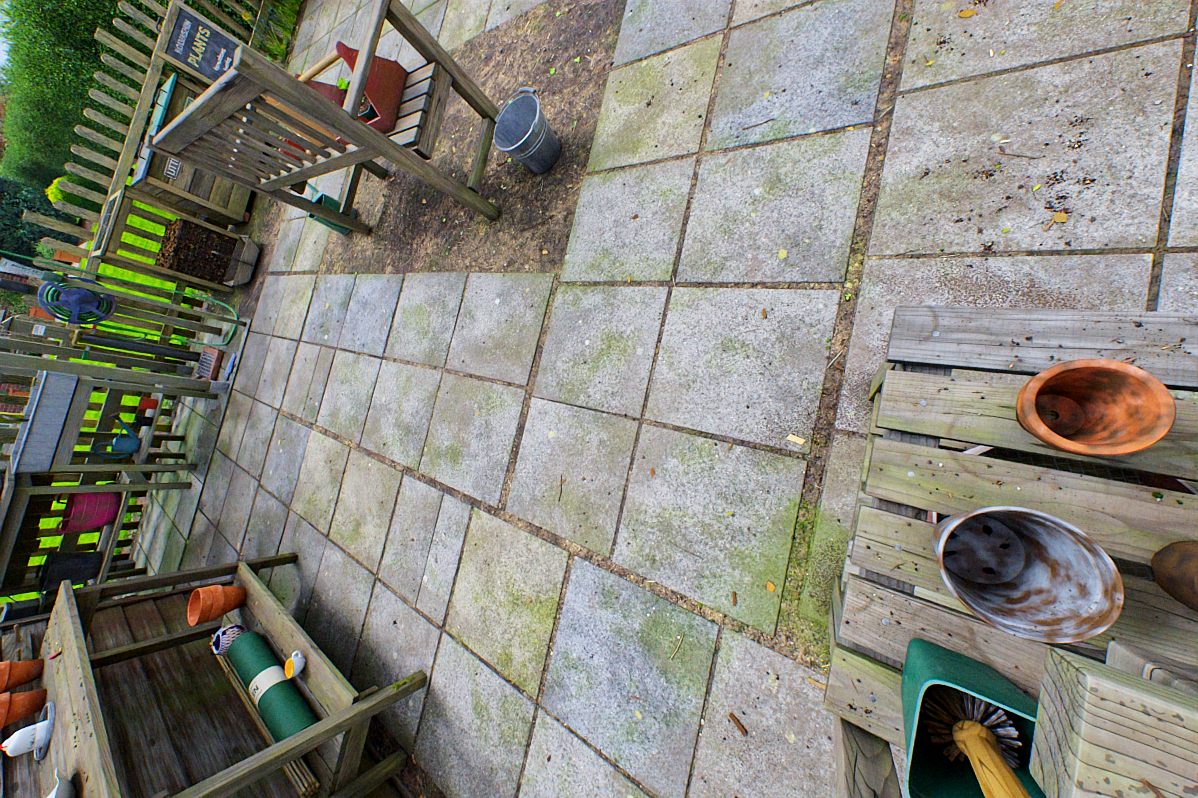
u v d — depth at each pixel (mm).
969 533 430
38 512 2890
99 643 1766
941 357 471
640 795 1016
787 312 1036
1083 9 831
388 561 1709
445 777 1350
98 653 1581
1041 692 94
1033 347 432
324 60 1336
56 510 3255
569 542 1263
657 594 1089
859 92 1039
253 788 1337
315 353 2426
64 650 1301
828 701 470
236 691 1674
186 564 2919
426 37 1345
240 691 1570
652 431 1176
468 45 2131
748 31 1245
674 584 1065
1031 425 367
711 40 1314
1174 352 381
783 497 965
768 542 965
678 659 1027
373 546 1785
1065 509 399
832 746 837
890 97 1002
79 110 7624
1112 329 404
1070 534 328
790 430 984
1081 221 777
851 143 1027
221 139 1448
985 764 294
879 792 374
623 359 1273
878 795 370
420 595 1569
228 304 3476
